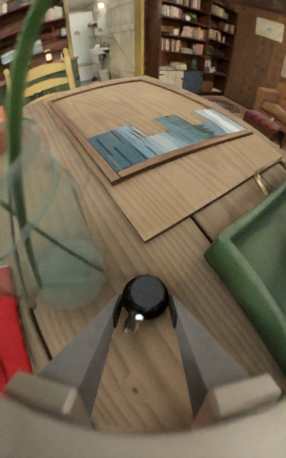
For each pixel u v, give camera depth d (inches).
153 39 53.81
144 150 8.83
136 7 37.55
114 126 10.71
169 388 4.04
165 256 6.39
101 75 103.57
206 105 12.99
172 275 6.03
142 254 6.43
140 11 38.96
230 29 47.65
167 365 4.48
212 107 12.76
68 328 5.07
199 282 5.87
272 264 5.81
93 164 8.64
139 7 36.69
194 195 7.56
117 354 4.69
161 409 3.61
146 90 15.31
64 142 10.28
